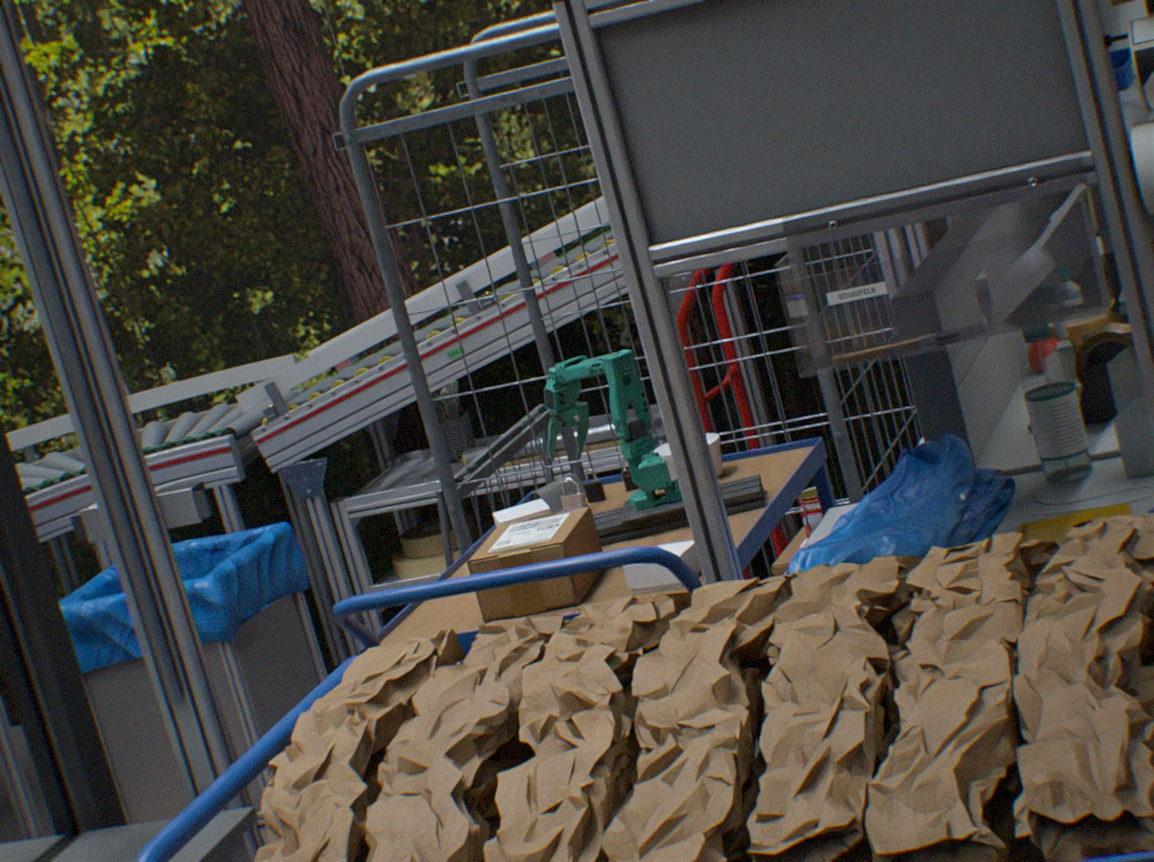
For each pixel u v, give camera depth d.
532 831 2.476
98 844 3.686
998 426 3.826
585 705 2.618
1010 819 2.392
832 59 2.995
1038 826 2.277
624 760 2.557
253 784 6.175
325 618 7.223
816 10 2.985
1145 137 2.884
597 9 3.054
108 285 7.275
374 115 6.914
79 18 7.088
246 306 7.168
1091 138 2.915
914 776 2.353
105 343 3.679
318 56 6.916
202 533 7.393
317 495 6.580
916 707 2.407
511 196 6.861
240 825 3.621
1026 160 2.961
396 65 4.707
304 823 2.605
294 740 2.742
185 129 7.083
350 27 6.869
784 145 3.037
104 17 7.066
